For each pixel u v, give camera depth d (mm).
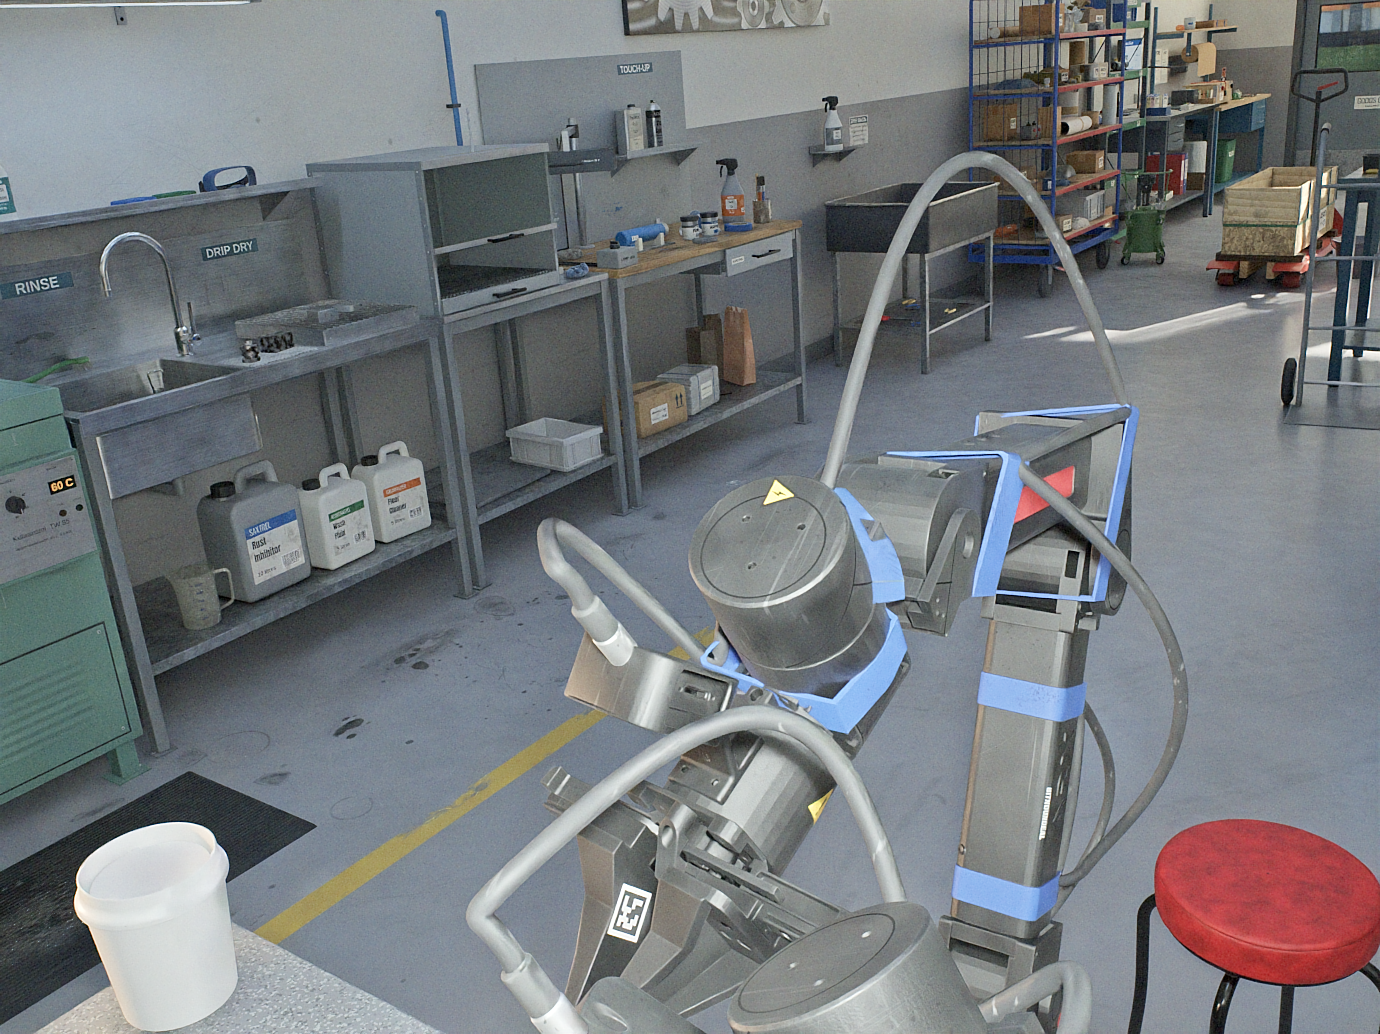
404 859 2771
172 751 3302
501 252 4412
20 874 2815
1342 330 5596
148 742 3357
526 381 4980
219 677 3699
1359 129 11759
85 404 3441
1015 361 6561
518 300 4134
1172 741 689
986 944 761
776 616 455
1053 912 857
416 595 4177
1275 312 7198
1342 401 5483
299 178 4067
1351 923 1664
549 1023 349
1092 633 3562
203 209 3808
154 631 3441
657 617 517
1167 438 5173
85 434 2992
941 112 7725
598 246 5136
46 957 2533
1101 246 8770
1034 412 747
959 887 776
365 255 4004
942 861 2626
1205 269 8575
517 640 3791
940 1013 325
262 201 3941
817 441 5482
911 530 527
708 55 5738
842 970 334
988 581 587
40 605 2921
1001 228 8154
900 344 7116
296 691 3577
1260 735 2996
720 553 473
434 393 3903
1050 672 752
